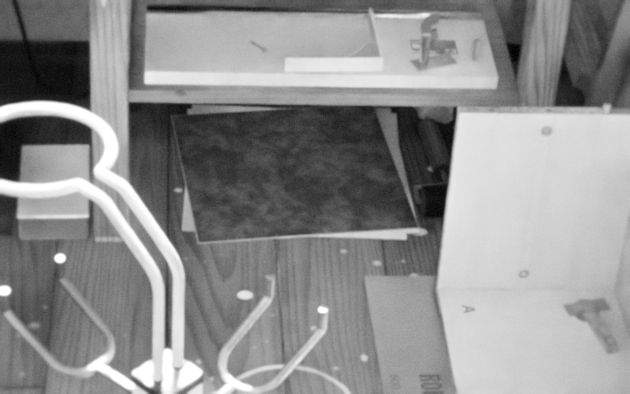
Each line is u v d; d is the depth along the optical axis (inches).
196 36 90.49
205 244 93.34
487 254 89.26
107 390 84.00
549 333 88.04
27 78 104.95
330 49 90.26
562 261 89.84
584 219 88.32
